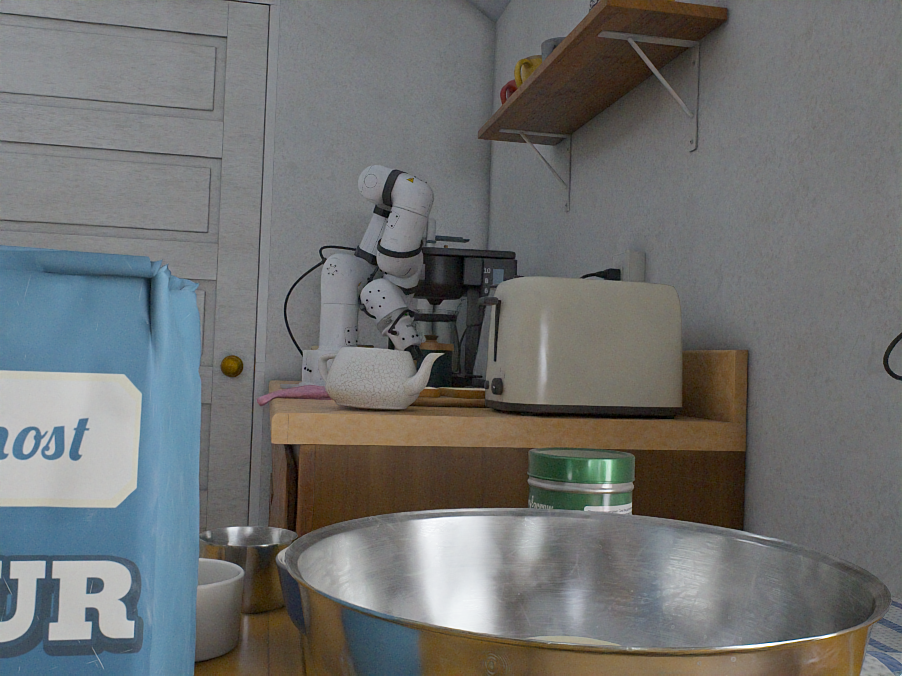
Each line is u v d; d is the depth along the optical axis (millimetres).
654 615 517
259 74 2584
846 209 1023
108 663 282
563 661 293
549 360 1193
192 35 2558
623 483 632
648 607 521
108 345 290
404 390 1173
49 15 2469
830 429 1035
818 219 1074
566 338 1198
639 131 1615
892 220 946
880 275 961
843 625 410
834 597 425
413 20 2680
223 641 601
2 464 279
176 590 308
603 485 622
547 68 1548
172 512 300
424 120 2681
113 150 2507
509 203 2483
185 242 2531
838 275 1032
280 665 588
